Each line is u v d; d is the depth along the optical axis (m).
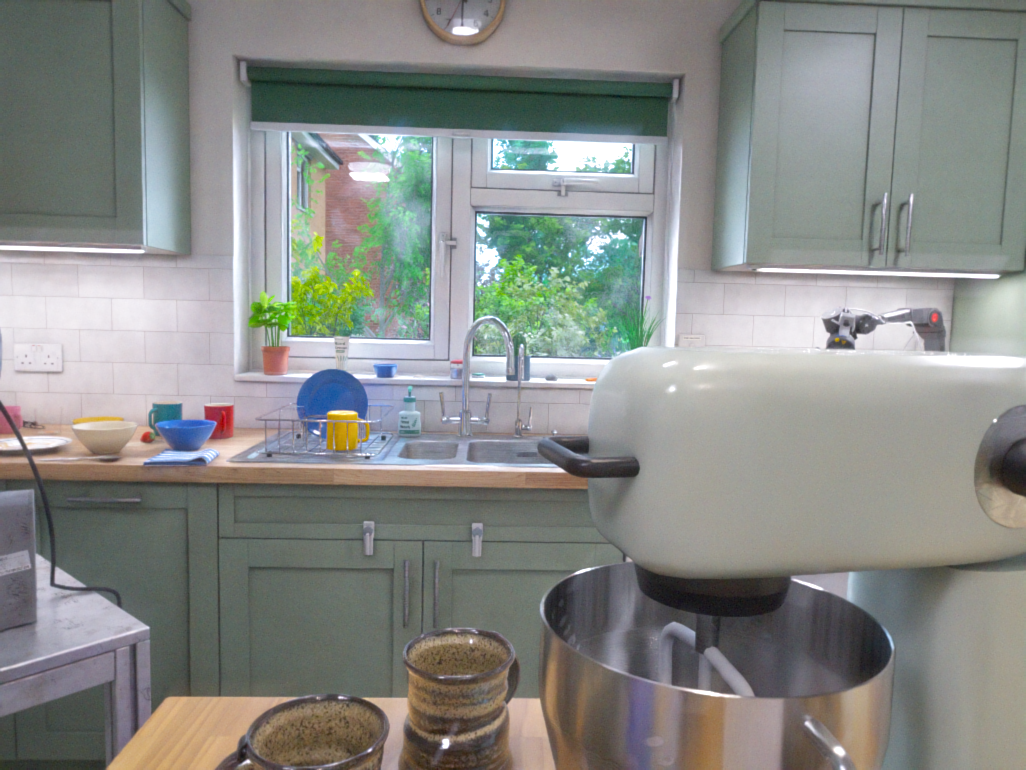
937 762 0.441
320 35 2.277
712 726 0.347
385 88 2.376
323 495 1.821
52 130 1.973
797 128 2.050
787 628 0.511
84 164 1.984
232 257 2.319
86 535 1.814
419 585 1.851
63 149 1.978
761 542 0.378
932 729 0.443
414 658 0.610
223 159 2.299
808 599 0.498
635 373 0.398
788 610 0.510
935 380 0.397
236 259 2.351
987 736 0.435
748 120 2.069
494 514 1.850
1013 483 0.404
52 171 1.982
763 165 2.047
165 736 0.636
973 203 2.088
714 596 0.397
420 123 2.390
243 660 1.850
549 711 0.415
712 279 2.385
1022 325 2.108
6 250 2.290
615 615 0.534
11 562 0.904
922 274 2.156
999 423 0.405
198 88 2.277
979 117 2.067
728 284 2.389
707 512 0.372
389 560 1.842
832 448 0.381
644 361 0.403
